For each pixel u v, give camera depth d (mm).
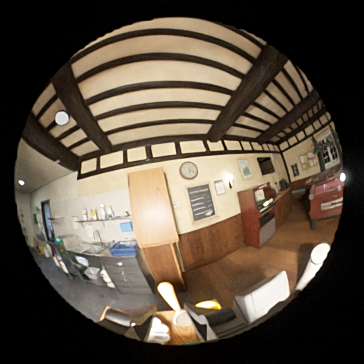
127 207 1681
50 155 679
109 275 849
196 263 1626
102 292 613
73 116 614
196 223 1756
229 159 2296
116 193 1695
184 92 1116
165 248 1127
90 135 1116
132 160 1891
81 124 823
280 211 1750
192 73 787
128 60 402
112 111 1059
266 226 1508
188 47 373
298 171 2251
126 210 1586
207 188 2018
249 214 1736
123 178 1785
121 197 1699
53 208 1170
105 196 1638
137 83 784
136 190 1266
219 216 1850
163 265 1058
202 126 2045
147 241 1071
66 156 1162
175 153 2076
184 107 1431
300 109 680
